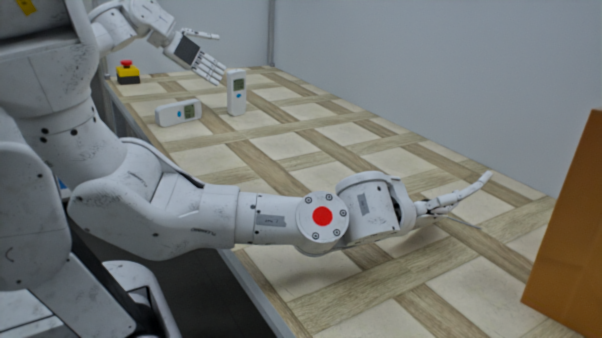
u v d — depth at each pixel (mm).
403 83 1279
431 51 1168
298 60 1750
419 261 715
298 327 568
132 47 1599
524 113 978
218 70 1226
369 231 596
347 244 647
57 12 447
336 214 595
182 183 608
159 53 1662
